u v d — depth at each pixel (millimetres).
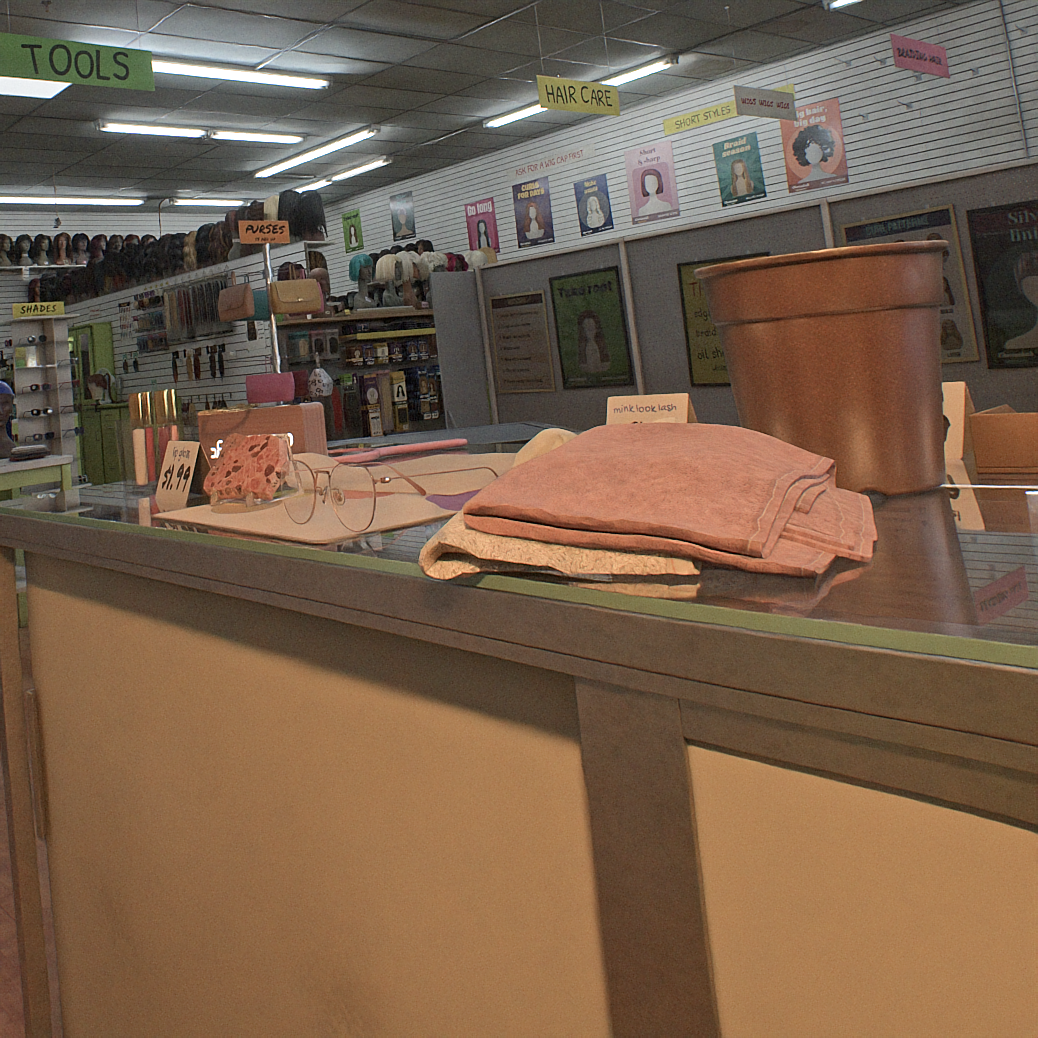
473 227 13713
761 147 10449
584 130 12216
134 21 7315
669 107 11307
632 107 11652
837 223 5095
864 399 652
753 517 505
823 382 660
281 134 11062
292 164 12521
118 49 5824
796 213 5262
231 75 8538
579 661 500
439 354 6772
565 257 6456
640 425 675
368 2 7415
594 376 6293
